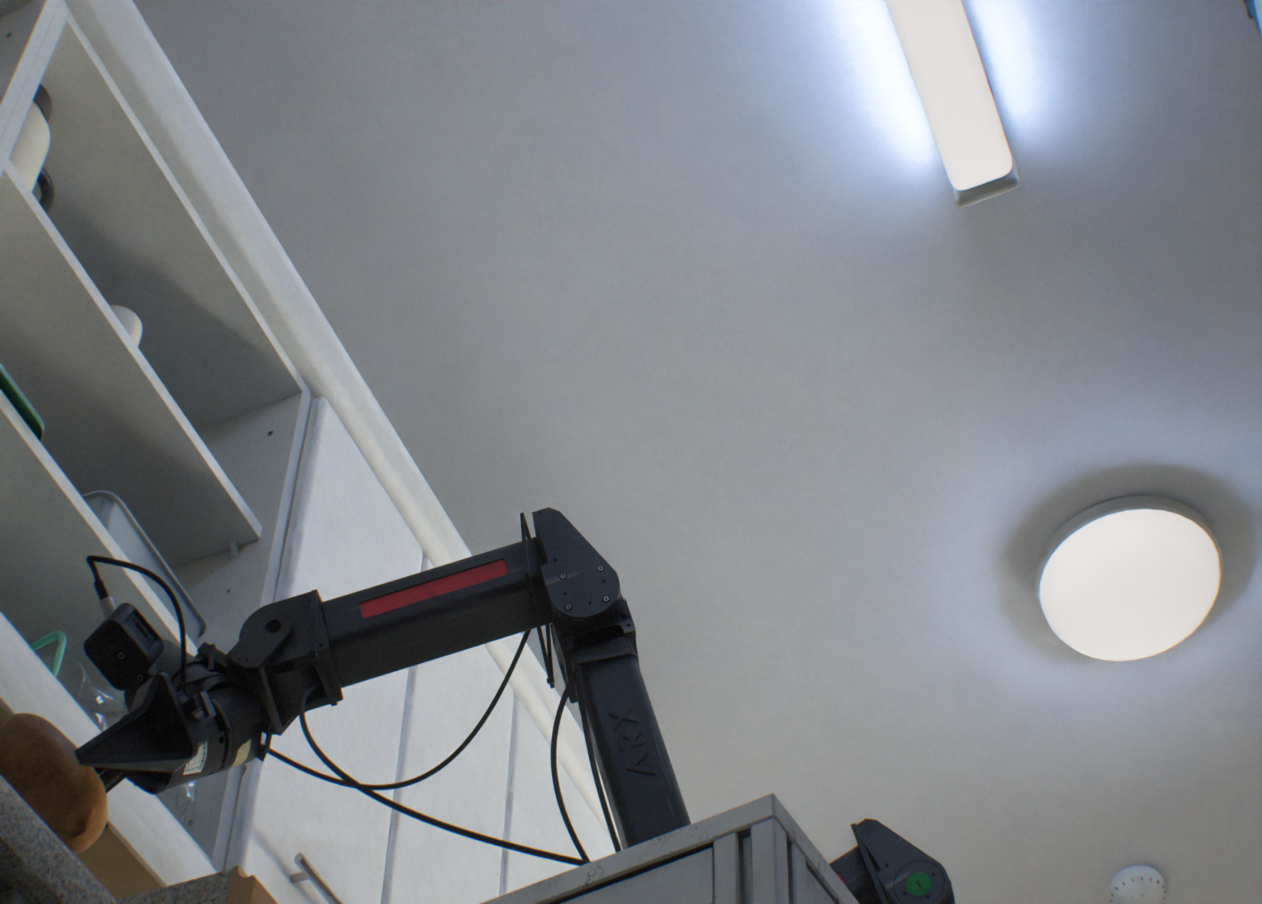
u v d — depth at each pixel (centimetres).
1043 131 254.9
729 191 262.4
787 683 325.8
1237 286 270.4
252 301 242.3
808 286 272.4
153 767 133.1
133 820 185.0
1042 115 253.3
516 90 253.0
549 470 295.9
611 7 244.8
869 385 283.7
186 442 222.7
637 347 280.2
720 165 259.8
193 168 230.3
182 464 224.9
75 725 179.7
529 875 274.1
